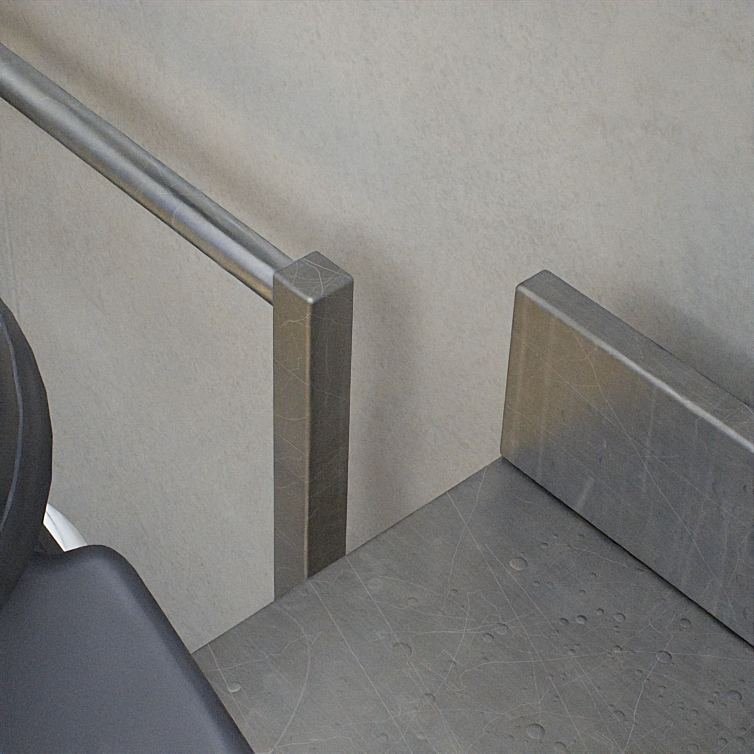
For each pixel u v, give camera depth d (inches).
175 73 44.65
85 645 11.99
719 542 32.69
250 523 51.43
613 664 32.91
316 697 32.20
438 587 34.05
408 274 41.14
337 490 42.41
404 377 42.93
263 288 39.68
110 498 57.45
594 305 33.53
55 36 48.09
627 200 35.03
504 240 38.20
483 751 31.51
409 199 39.97
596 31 33.78
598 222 35.88
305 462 41.21
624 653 33.10
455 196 38.77
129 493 56.30
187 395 51.00
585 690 32.49
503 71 36.06
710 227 33.74
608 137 34.70
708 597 33.55
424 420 43.07
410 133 38.99
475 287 39.57
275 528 43.47
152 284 49.83
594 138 34.99
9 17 49.45
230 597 54.25
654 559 34.23
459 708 32.13
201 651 32.83
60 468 59.26
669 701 32.38
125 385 53.49
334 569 34.27
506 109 36.46
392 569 34.32
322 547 43.16
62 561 12.10
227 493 51.68
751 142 32.17
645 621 33.63
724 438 31.46
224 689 32.26
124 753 11.88
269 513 50.39
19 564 11.14
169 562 56.27
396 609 33.65
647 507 33.75
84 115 43.18
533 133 36.18
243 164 44.14
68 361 55.57
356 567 34.33
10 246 55.34
